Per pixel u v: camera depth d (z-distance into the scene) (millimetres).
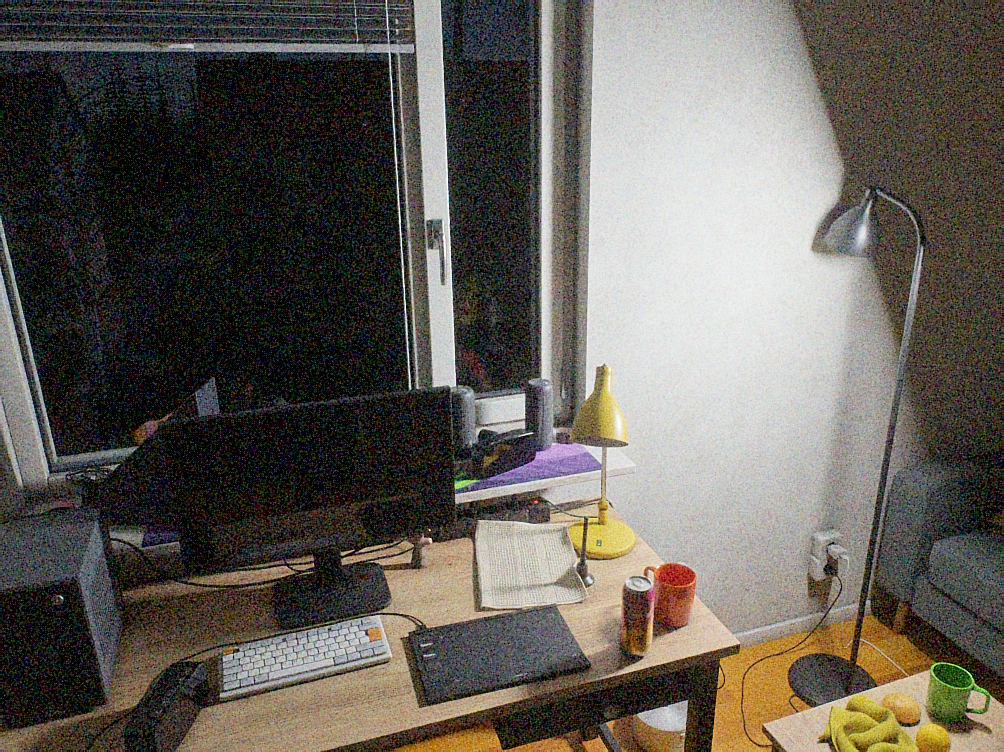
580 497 2131
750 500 2336
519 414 2065
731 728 2193
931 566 2323
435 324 1909
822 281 2162
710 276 2040
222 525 1463
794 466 2349
